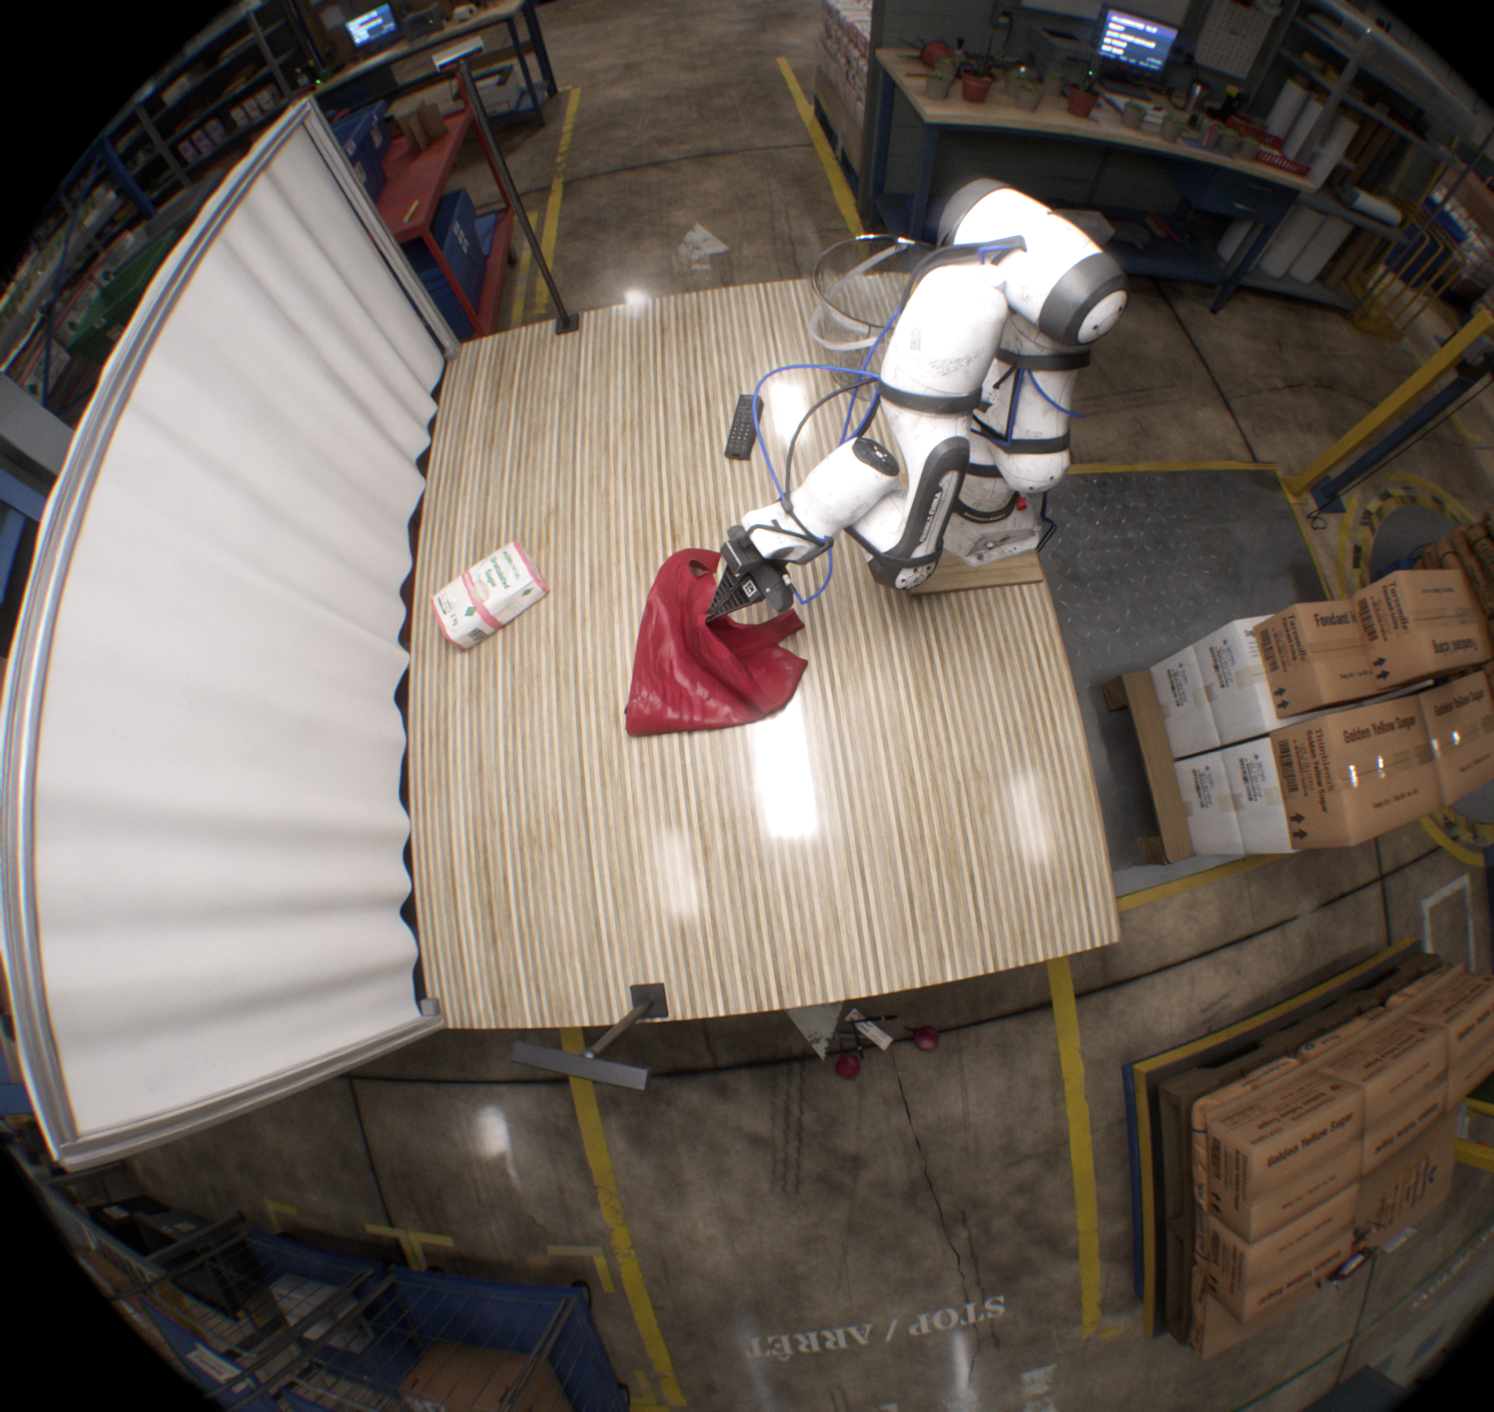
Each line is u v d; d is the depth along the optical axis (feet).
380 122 4.632
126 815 1.409
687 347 4.134
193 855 1.742
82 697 1.261
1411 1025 3.688
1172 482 6.782
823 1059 5.358
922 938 3.230
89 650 1.282
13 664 0.936
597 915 3.248
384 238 2.929
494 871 3.294
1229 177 4.994
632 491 3.840
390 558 3.499
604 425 3.970
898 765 3.444
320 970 2.312
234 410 2.013
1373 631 3.564
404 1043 2.655
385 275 3.152
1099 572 6.472
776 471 3.870
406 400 3.684
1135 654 6.256
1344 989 4.715
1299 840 3.803
